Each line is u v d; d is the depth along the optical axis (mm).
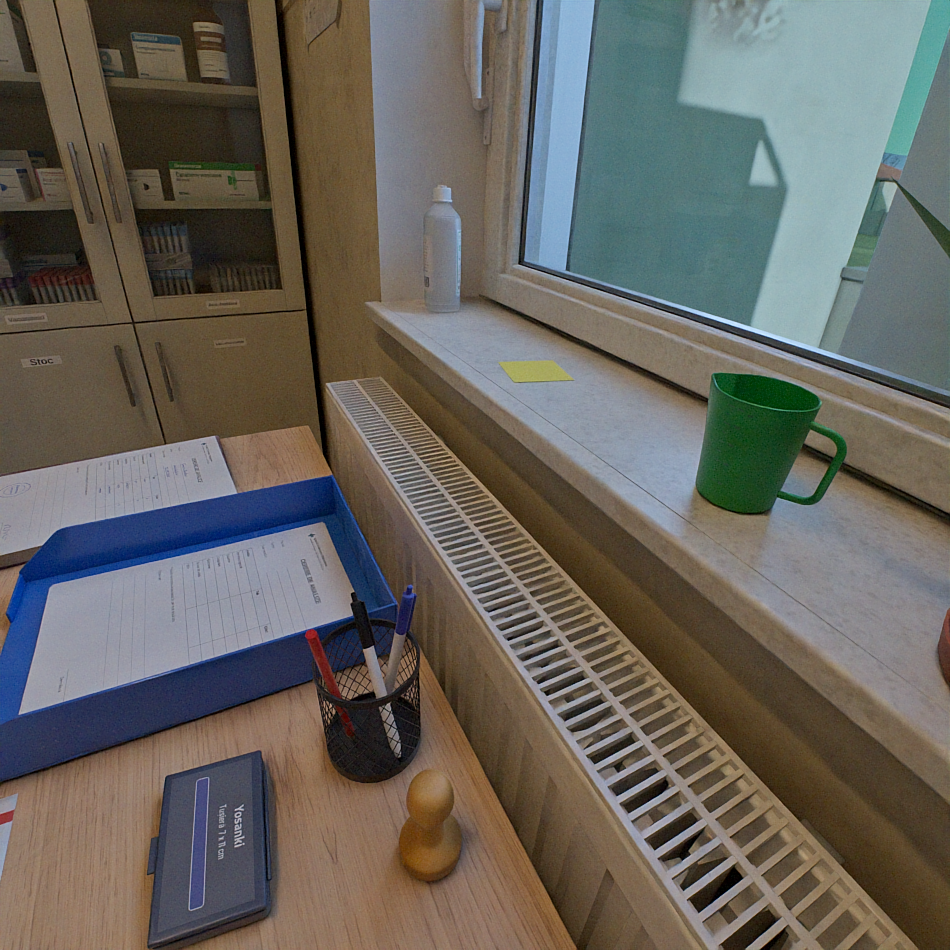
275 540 644
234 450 860
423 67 805
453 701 556
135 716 410
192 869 331
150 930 302
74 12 1038
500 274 906
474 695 503
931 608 309
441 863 343
